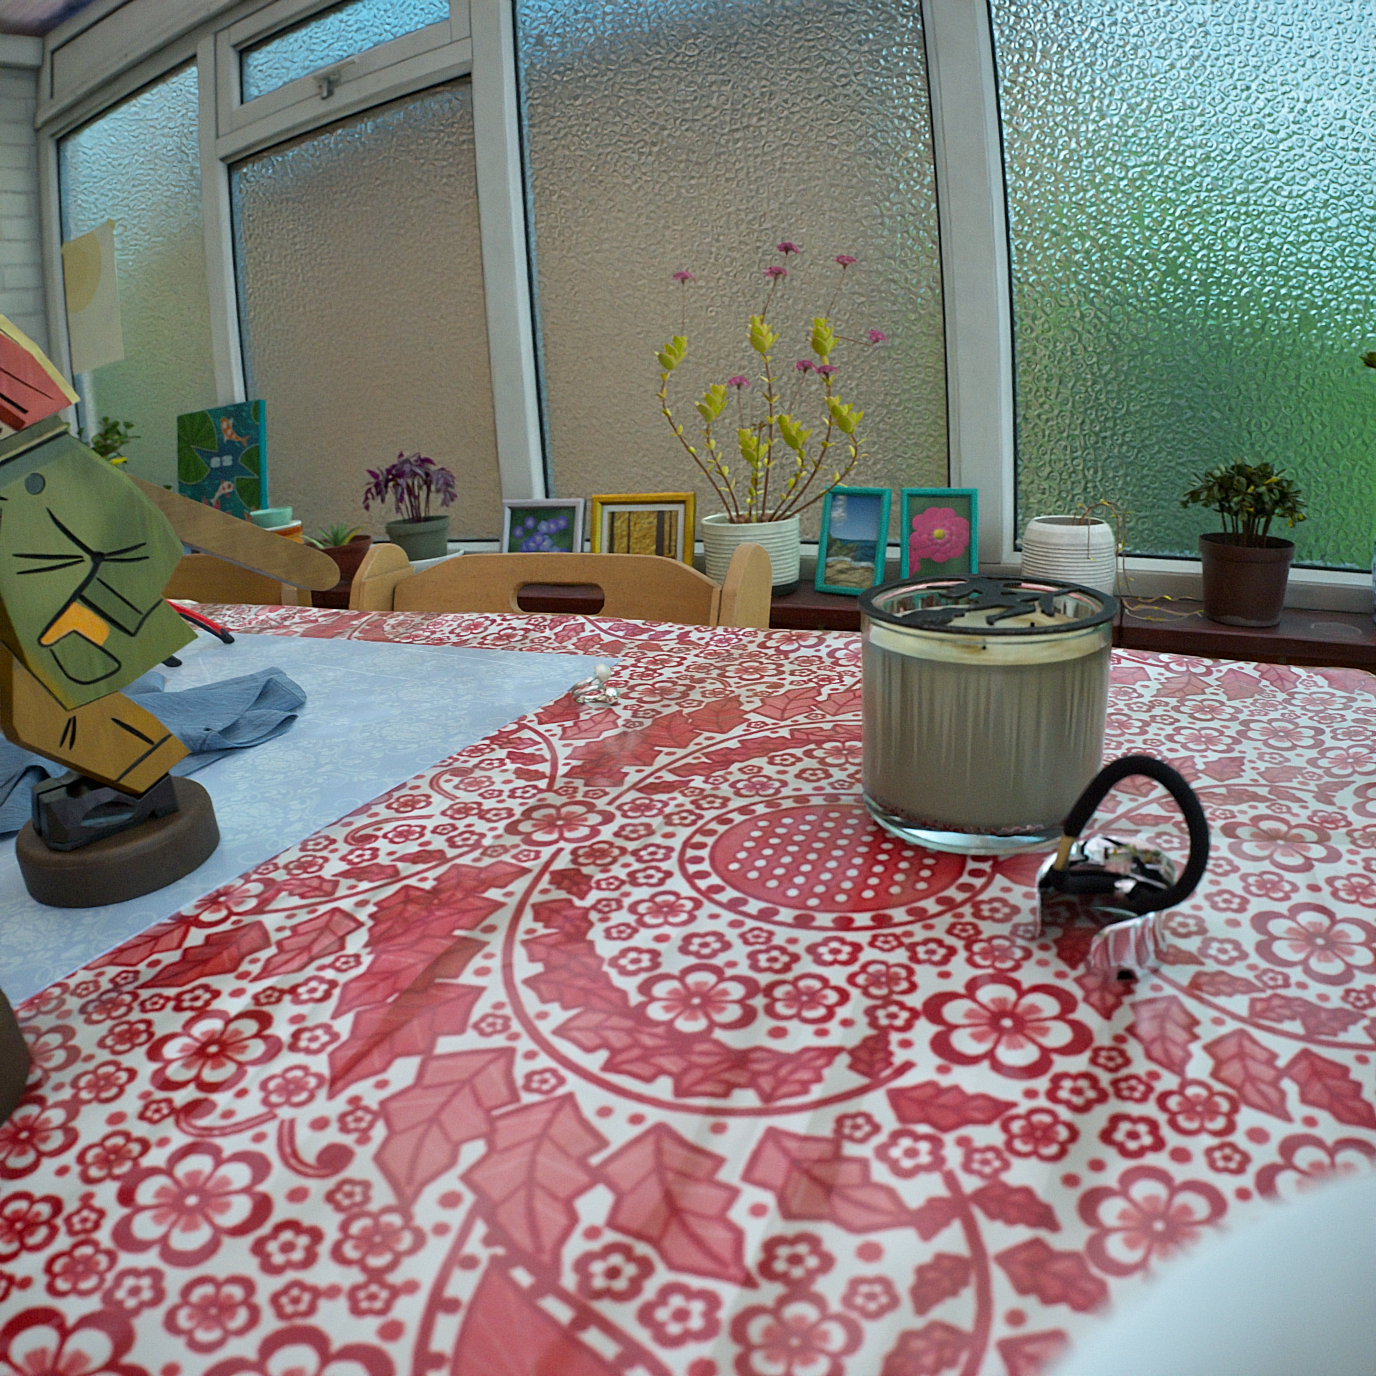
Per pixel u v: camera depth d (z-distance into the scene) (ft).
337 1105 0.791
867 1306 0.566
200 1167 0.704
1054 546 4.105
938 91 4.082
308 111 5.673
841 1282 0.589
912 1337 0.536
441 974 0.998
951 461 4.708
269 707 1.889
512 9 4.906
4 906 1.138
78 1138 0.723
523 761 1.595
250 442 6.628
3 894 1.172
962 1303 0.557
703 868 1.201
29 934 1.067
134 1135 0.735
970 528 4.493
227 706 1.831
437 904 1.146
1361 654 3.528
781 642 2.169
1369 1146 0.612
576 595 5.218
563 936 1.064
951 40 3.957
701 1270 0.610
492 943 1.056
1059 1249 0.589
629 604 2.989
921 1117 0.744
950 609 1.171
